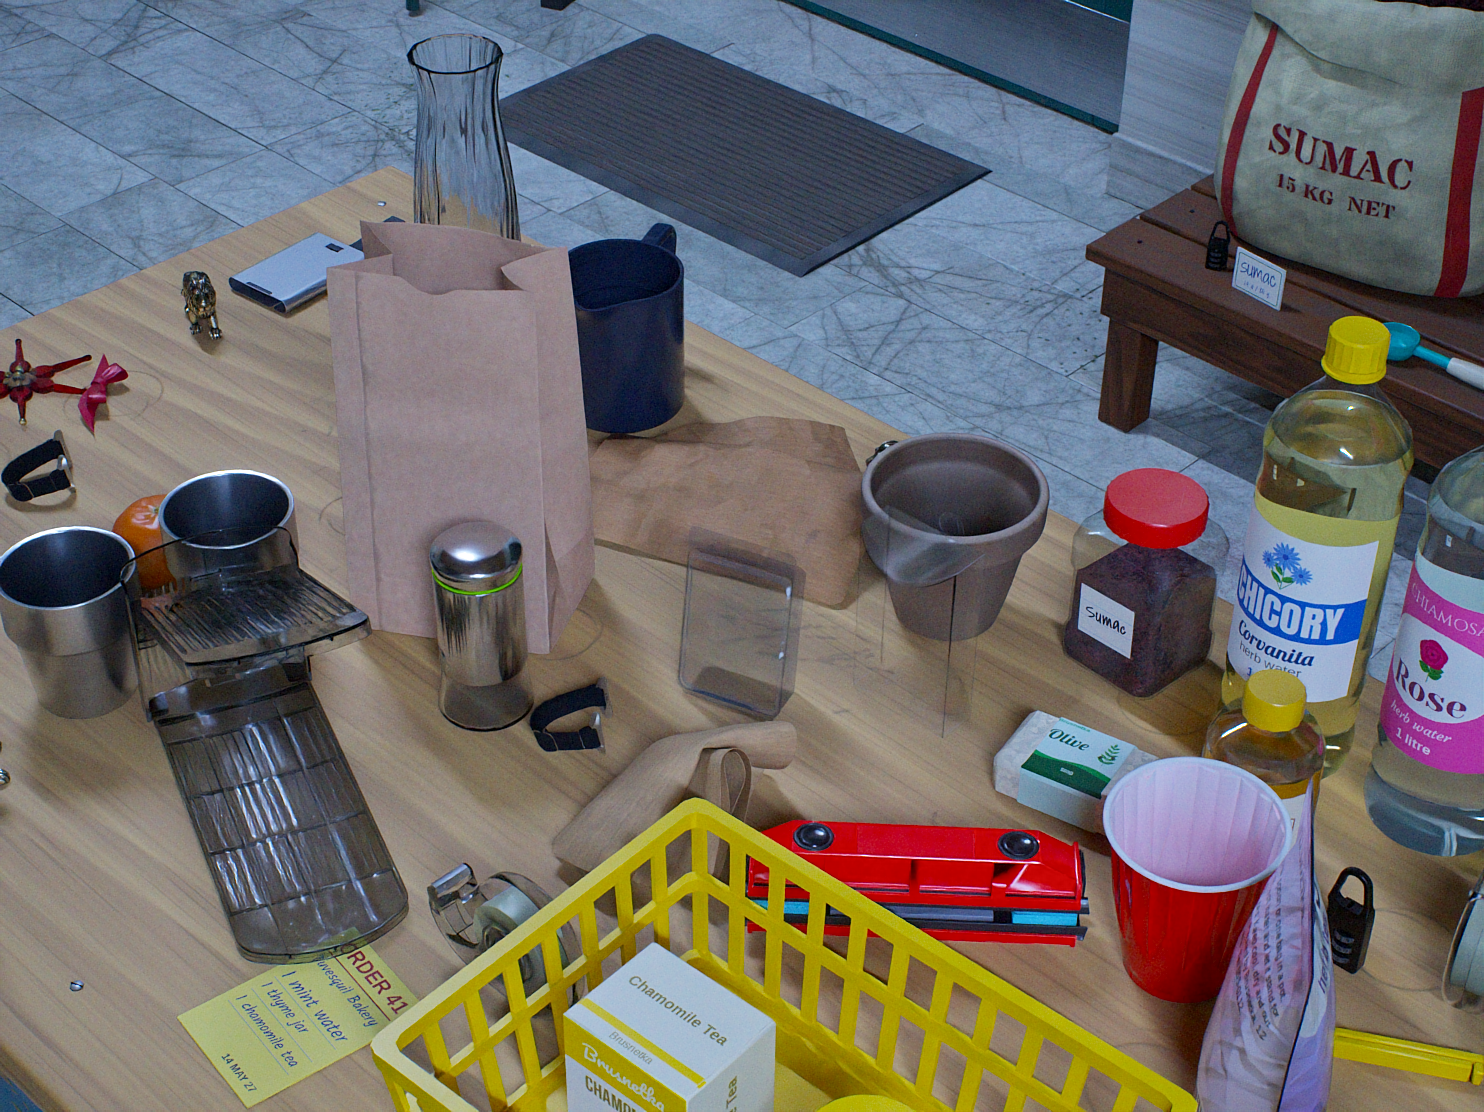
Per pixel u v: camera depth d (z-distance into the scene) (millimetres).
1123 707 1437
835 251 3472
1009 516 1486
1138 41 3482
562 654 1472
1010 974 1262
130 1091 1193
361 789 1372
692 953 1257
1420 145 2711
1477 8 2762
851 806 1365
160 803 1361
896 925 1151
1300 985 1035
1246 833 1243
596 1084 1074
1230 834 1252
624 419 1652
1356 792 1378
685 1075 1037
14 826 1345
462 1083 1199
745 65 3984
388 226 1396
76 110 3827
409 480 1421
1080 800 1336
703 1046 1051
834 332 3306
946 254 3483
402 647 1476
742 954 1239
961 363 3245
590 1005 1069
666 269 1663
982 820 1357
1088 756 1356
